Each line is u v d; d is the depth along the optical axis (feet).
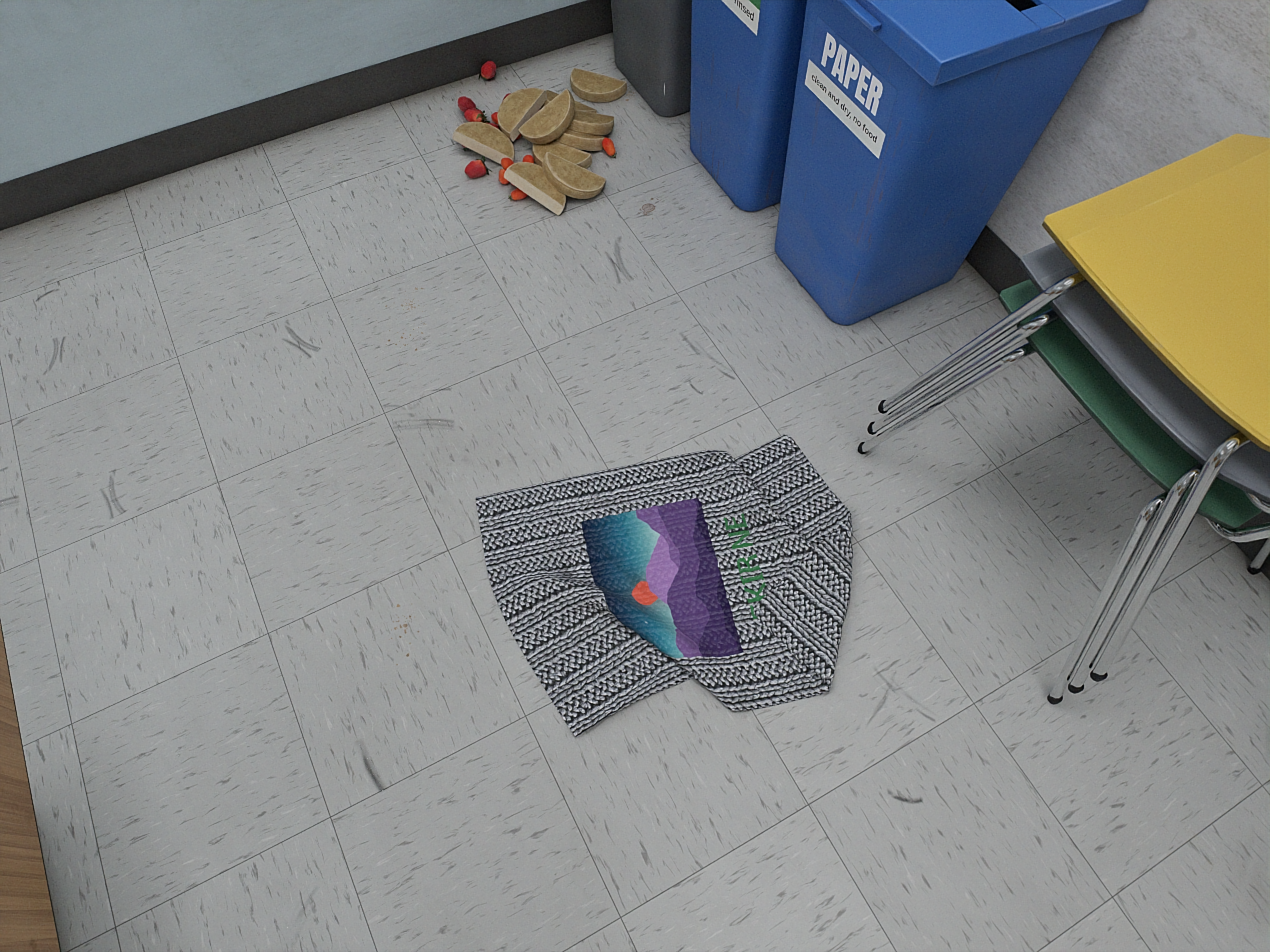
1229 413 2.712
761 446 4.812
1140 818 3.848
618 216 5.704
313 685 4.109
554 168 5.613
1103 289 2.961
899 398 4.218
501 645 4.223
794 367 5.097
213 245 5.533
